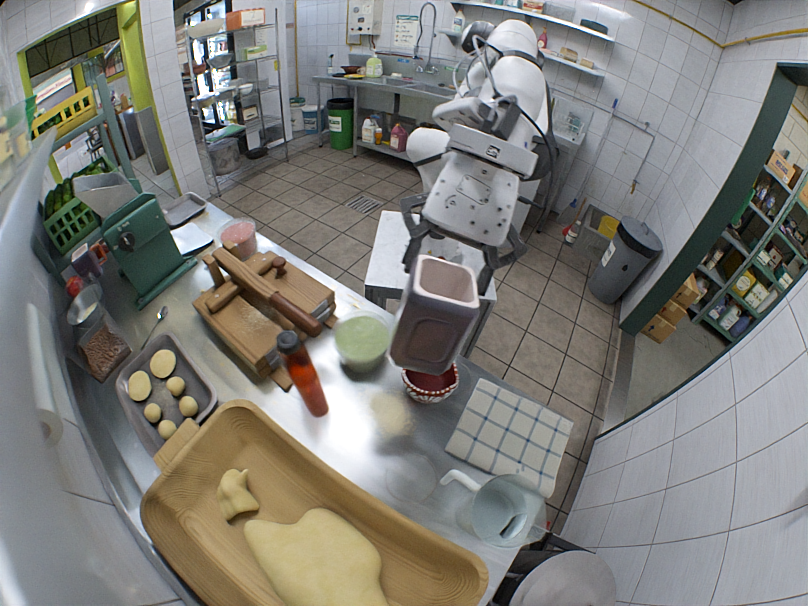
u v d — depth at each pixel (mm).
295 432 516
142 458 416
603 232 2293
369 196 2623
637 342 1860
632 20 1183
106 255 753
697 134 1361
